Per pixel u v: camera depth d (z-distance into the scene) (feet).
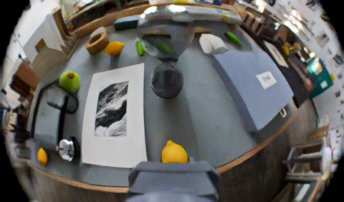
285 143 3.171
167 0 1.487
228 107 0.804
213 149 0.669
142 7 1.334
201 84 0.884
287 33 1.613
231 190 2.588
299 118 3.733
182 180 0.276
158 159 0.530
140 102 0.788
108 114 0.746
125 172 0.578
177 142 0.689
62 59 0.997
